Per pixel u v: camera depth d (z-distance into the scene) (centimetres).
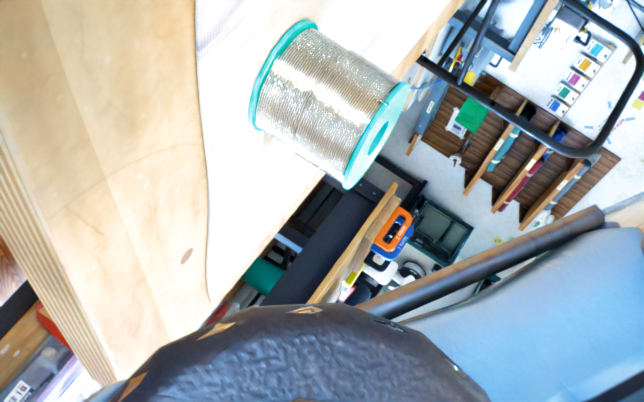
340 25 30.8
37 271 22.5
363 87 24.9
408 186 476.3
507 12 324.1
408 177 457.6
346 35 32.6
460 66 336.8
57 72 14.1
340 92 24.7
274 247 464.2
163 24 17.0
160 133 20.6
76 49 14.3
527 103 360.5
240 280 435.0
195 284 34.2
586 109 345.3
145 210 23.0
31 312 147.0
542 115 361.7
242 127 26.5
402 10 40.4
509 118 182.8
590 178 379.8
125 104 17.7
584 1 279.4
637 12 288.9
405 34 45.3
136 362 32.8
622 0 288.2
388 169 459.9
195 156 24.2
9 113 13.4
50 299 25.2
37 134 14.8
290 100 25.1
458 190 450.7
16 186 16.0
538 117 364.2
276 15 23.2
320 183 490.4
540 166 370.5
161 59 18.0
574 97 340.3
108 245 21.9
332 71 24.8
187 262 30.8
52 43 13.3
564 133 359.0
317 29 27.3
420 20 47.2
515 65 269.5
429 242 497.9
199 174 25.6
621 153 356.0
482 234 476.0
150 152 20.7
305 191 45.6
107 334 26.7
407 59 52.2
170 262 28.6
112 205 20.5
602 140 184.5
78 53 14.4
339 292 224.1
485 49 300.1
